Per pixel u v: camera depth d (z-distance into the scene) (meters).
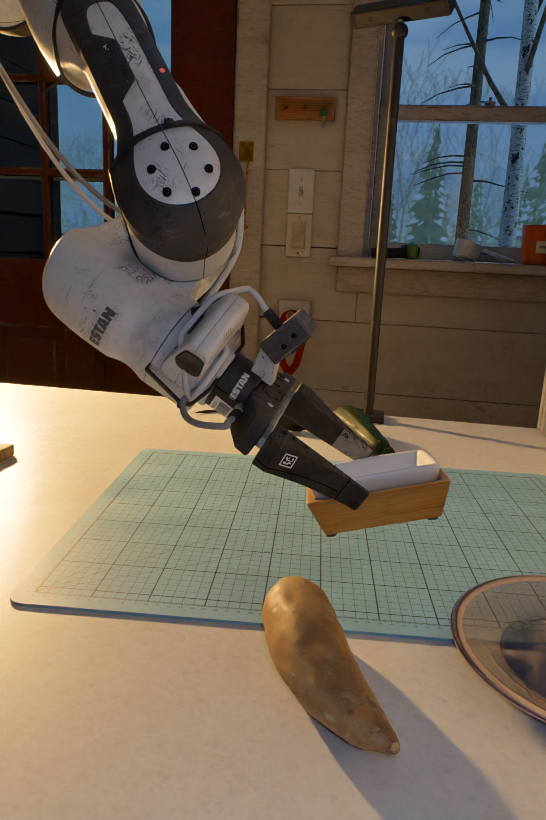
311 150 1.720
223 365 0.563
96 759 0.391
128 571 0.611
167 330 0.548
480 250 1.678
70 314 0.560
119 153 0.495
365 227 1.742
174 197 0.479
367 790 0.377
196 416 1.197
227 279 1.836
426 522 0.757
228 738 0.412
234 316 0.518
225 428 0.512
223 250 0.556
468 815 0.363
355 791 0.376
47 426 1.088
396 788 0.379
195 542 0.678
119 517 0.731
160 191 0.479
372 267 1.693
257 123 1.709
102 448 0.985
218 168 0.490
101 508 0.754
